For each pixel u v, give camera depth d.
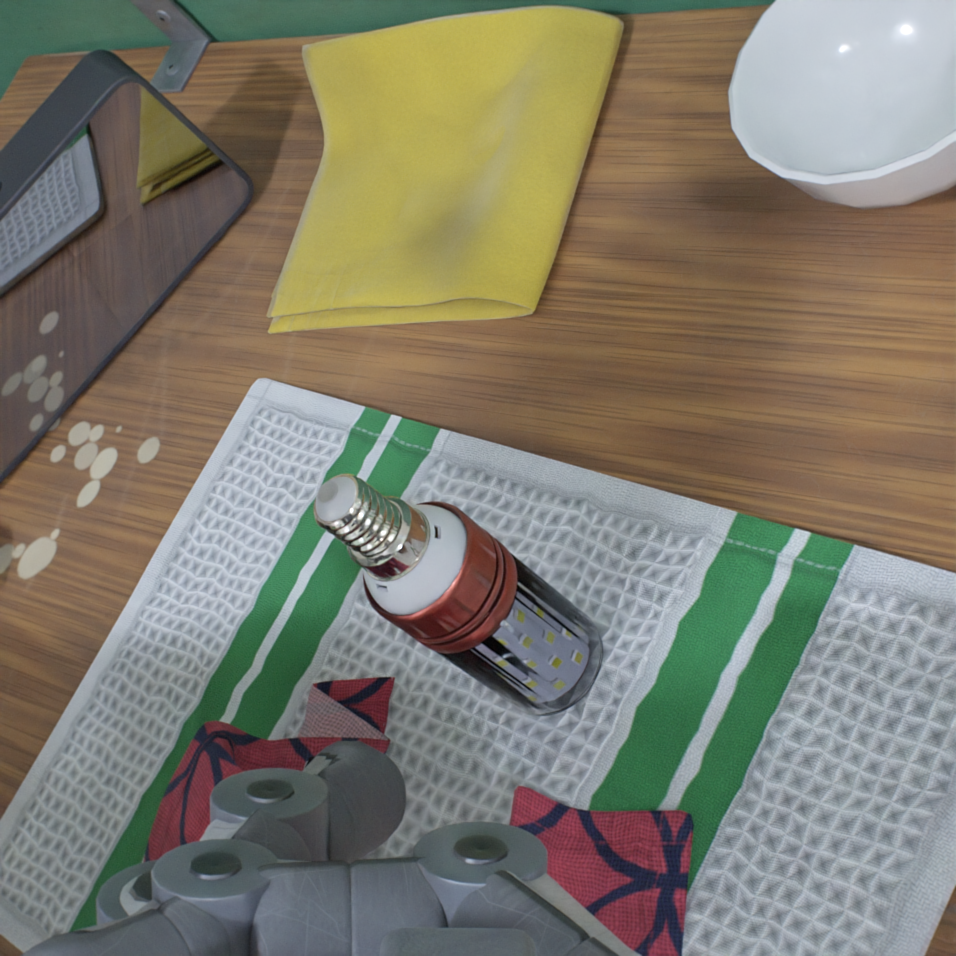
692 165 0.481
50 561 0.562
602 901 0.373
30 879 0.487
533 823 0.382
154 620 0.512
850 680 0.367
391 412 0.502
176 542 0.523
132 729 0.493
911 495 0.386
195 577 0.511
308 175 0.588
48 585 0.557
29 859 0.491
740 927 0.354
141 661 0.506
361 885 0.201
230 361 0.560
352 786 0.257
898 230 0.426
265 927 0.198
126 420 0.578
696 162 0.480
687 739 0.384
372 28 0.616
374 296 0.521
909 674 0.360
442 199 0.528
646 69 0.513
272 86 0.630
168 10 0.662
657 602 0.407
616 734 0.395
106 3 0.688
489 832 0.213
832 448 0.405
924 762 0.348
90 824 0.483
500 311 0.492
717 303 0.449
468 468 0.467
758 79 0.435
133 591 0.530
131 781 0.482
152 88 0.553
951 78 0.434
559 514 0.439
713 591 0.400
